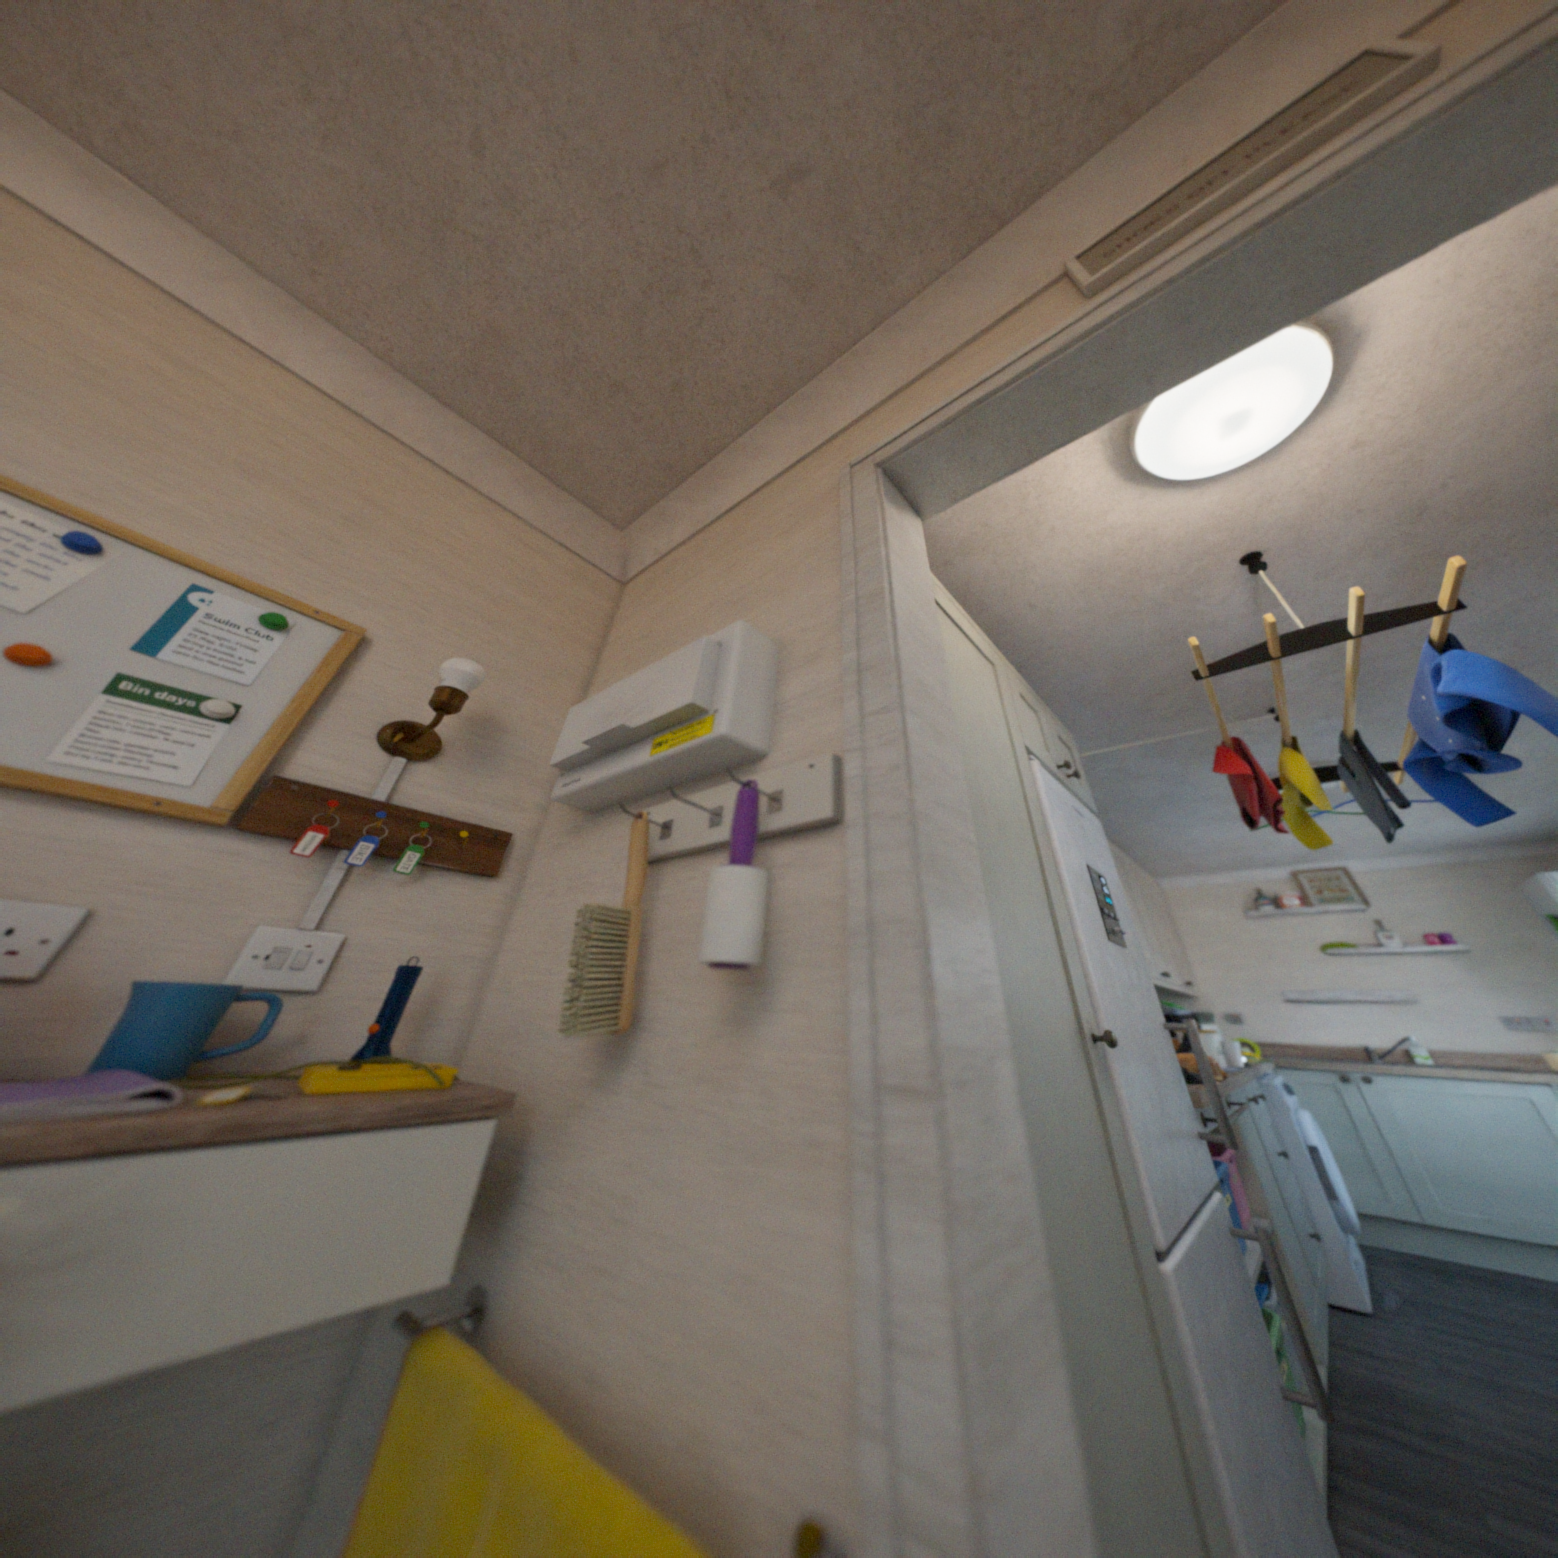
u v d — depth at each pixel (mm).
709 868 611
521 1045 668
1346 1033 3157
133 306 772
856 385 941
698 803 655
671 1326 389
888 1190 337
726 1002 502
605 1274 443
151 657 645
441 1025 741
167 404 760
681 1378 368
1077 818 1374
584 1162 514
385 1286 405
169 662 656
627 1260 436
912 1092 356
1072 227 744
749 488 1095
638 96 664
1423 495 1119
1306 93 597
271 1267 369
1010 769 1124
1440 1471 1185
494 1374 403
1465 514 1157
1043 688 1805
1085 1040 859
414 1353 436
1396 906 3280
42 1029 509
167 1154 354
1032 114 667
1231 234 571
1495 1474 1182
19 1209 310
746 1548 304
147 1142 347
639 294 847
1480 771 1125
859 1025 396
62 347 697
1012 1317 321
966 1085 375
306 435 888
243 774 664
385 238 795
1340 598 1391
